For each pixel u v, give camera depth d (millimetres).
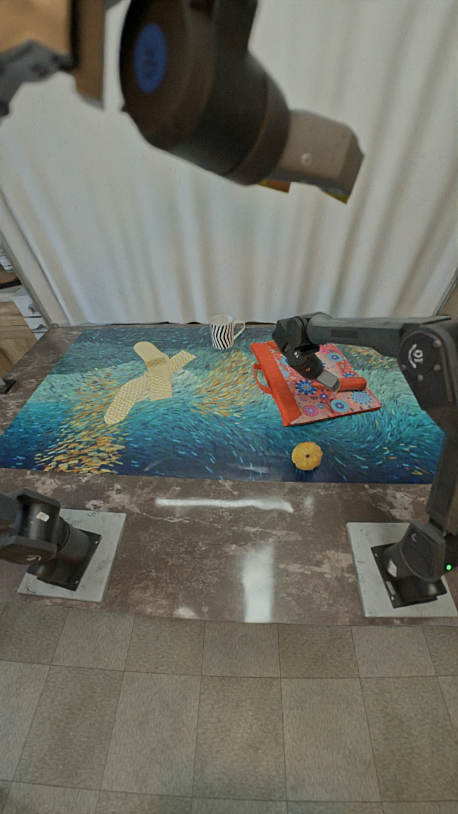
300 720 860
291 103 562
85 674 944
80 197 718
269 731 843
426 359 255
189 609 424
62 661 969
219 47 99
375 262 825
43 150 643
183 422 692
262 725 854
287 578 453
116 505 546
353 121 583
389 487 562
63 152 641
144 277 901
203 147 128
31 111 586
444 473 290
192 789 758
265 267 861
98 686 922
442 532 316
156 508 542
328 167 164
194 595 438
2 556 324
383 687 909
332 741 823
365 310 958
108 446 645
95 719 863
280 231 772
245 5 96
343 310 970
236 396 752
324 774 774
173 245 811
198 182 685
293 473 590
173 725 855
